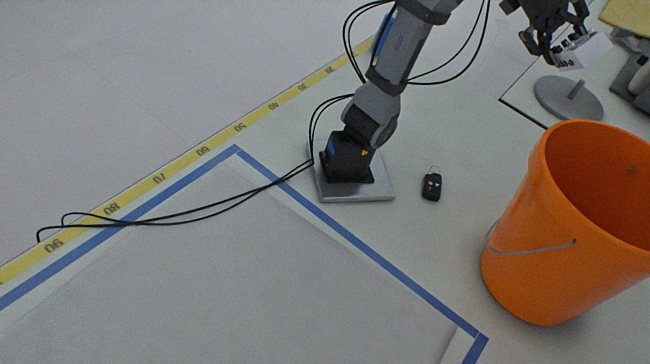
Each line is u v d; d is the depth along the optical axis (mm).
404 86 874
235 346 761
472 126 1229
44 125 1956
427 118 1209
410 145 1135
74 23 2363
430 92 1277
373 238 948
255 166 992
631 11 1902
